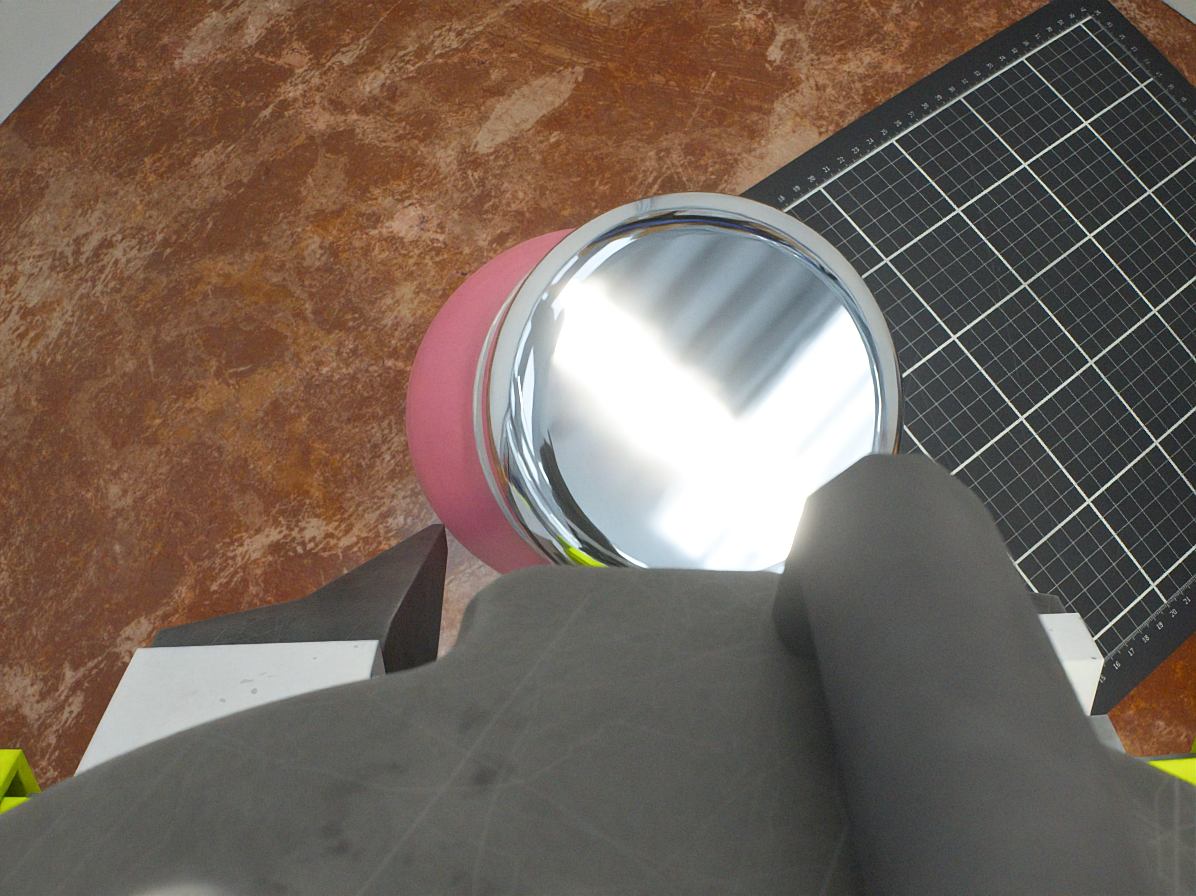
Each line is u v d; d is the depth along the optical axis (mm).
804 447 135
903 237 528
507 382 129
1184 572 498
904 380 516
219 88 555
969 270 525
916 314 521
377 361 525
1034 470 507
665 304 129
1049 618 155
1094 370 515
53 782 494
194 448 520
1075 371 515
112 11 568
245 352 527
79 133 554
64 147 552
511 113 547
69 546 513
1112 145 537
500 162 542
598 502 132
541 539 134
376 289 531
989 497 505
